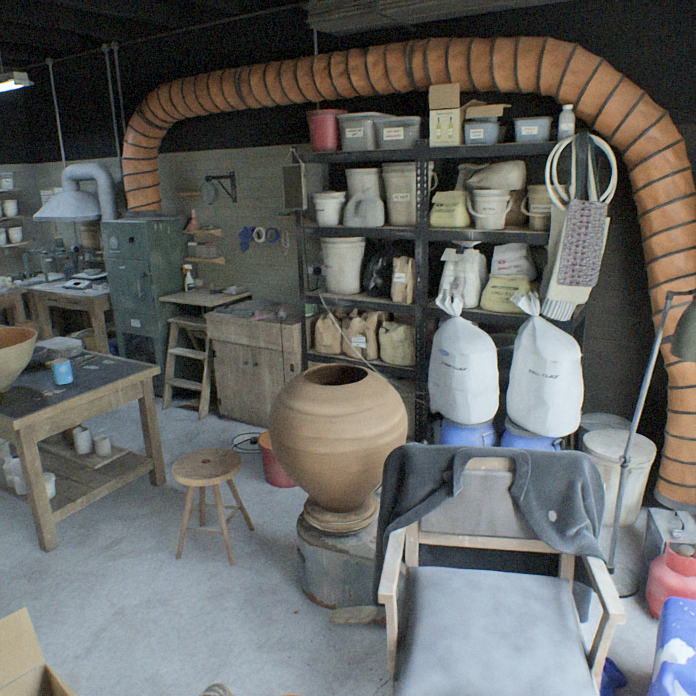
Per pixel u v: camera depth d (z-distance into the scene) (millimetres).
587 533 1896
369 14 3188
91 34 4480
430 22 3430
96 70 4999
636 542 2872
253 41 4100
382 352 3698
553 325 2939
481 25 3287
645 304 3238
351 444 2148
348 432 2146
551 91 2900
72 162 5496
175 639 2370
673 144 2691
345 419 2156
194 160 4687
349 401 2189
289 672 2196
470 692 1485
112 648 2328
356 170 3565
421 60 3156
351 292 3809
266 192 4399
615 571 2620
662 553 2463
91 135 5254
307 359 3985
